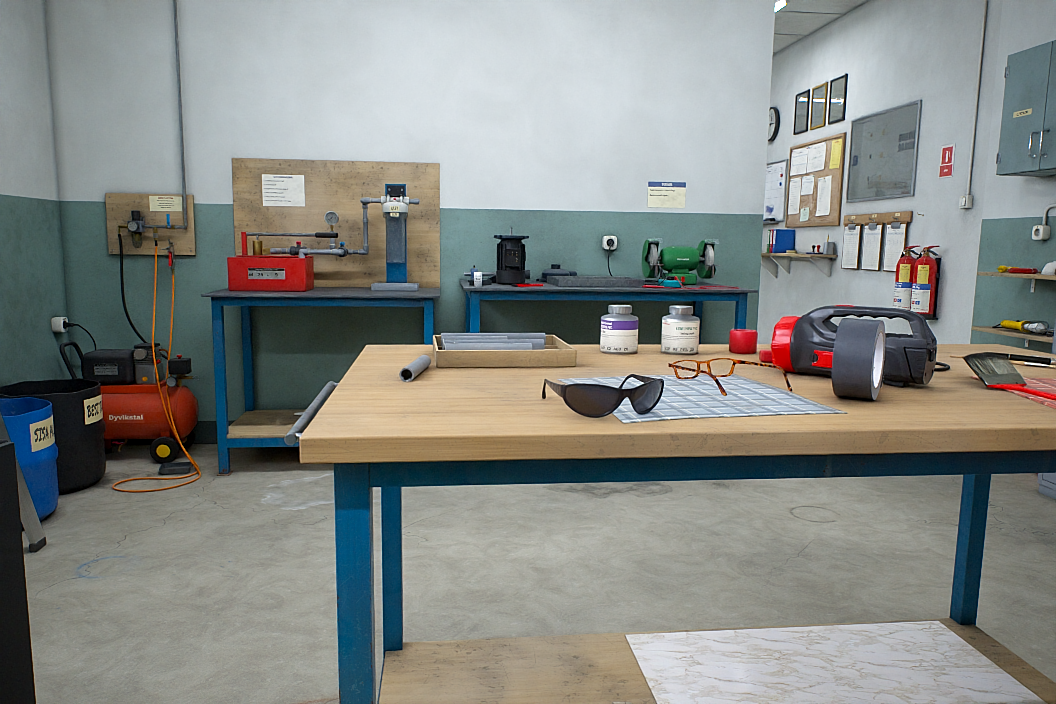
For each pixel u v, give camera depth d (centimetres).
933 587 241.2
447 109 388.0
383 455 85.2
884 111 529.6
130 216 376.7
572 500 318.3
